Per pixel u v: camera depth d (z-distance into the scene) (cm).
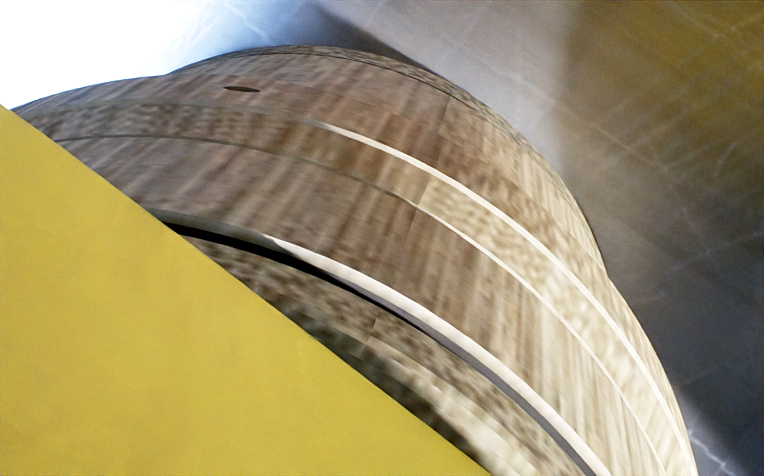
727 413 25.4
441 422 11.1
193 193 12.7
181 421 5.3
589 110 24.8
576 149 24.9
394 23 24.8
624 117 24.8
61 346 5.2
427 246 13.7
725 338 25.2
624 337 15.6
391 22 24.8
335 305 11.5
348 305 11.6
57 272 5.7
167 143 14.5
